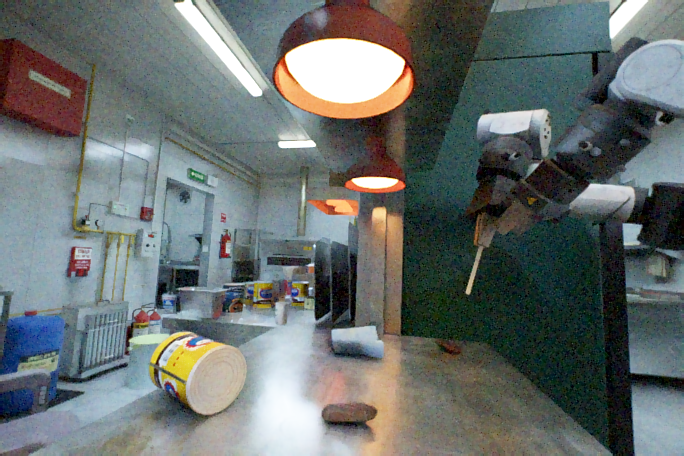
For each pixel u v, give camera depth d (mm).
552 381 901
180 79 3220
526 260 948
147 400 434
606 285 910
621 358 877
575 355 898
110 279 3283
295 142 4712
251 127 4333
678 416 2458
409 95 319
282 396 464
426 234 1009
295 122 4122
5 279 2406
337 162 879
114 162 3299
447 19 353
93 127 3066
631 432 855
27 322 2174
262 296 1390
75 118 2700
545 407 464
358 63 279
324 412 394
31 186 2562
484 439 371
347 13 245
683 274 3089
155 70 3080
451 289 977
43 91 2455
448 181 1015
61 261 2802
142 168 3658
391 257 942
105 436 345
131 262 3537
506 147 581
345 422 397
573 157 424
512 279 949
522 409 454
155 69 3064
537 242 948
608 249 912
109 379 2713
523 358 921
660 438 2116
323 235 6330
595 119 407
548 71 996
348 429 381
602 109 404
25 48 2332
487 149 610
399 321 918
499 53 1030
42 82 2446
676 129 3204
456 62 426
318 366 602
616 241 911
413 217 1022
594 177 438
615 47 2504
